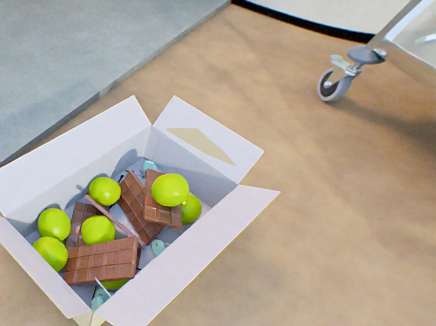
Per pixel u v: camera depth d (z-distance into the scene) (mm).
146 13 1363
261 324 674
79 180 765
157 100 1077
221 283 721
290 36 1385
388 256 786
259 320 678
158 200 702
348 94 1163
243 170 737
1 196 660
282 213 841
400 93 1167
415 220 853
